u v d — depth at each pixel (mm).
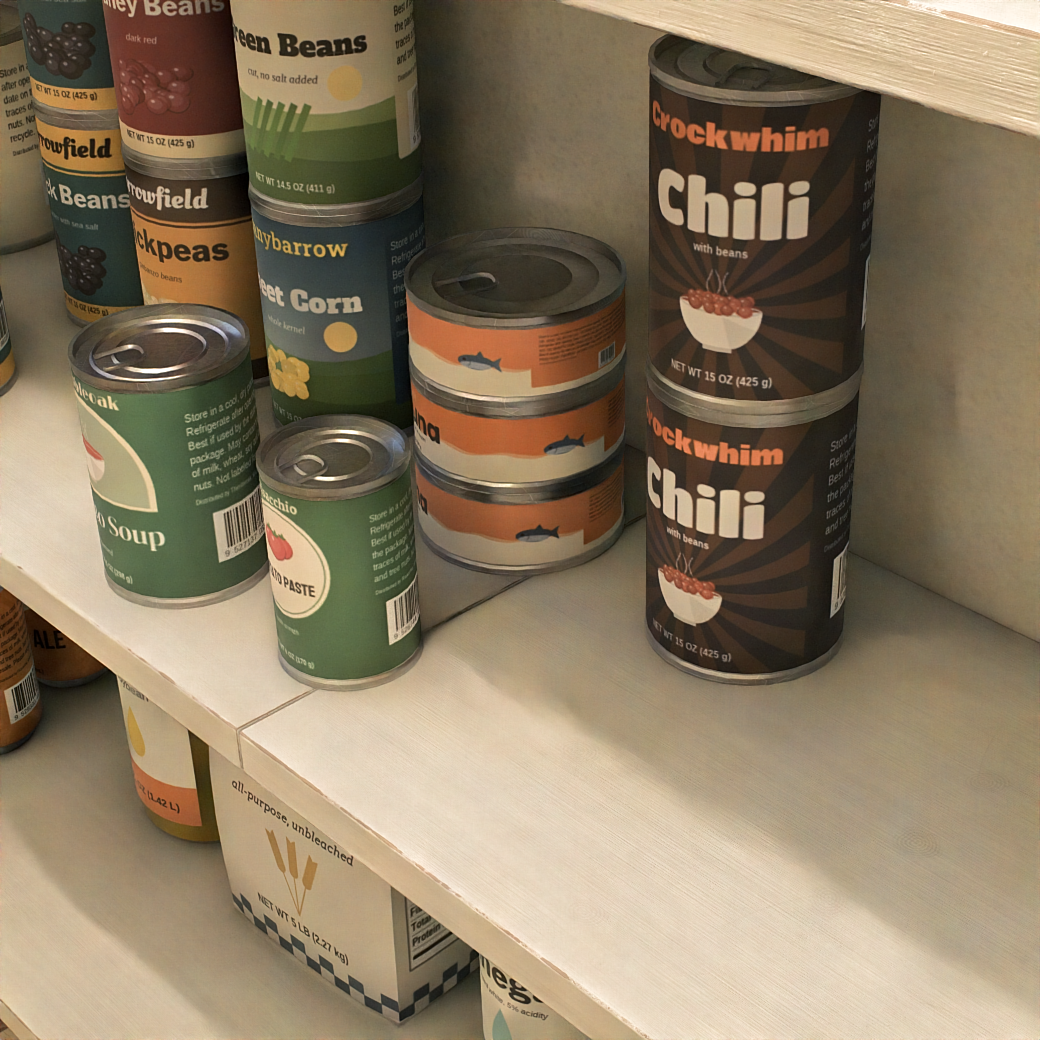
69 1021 1047
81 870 1151
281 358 868
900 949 599
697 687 718
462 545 787
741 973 593
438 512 789
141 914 1117
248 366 751
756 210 622
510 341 732
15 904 1127
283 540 696
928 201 700
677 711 706
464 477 770
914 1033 570
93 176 944
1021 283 683
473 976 1067
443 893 633
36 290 1037
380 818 660
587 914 617
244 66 805
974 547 746
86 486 858
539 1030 941
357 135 805
